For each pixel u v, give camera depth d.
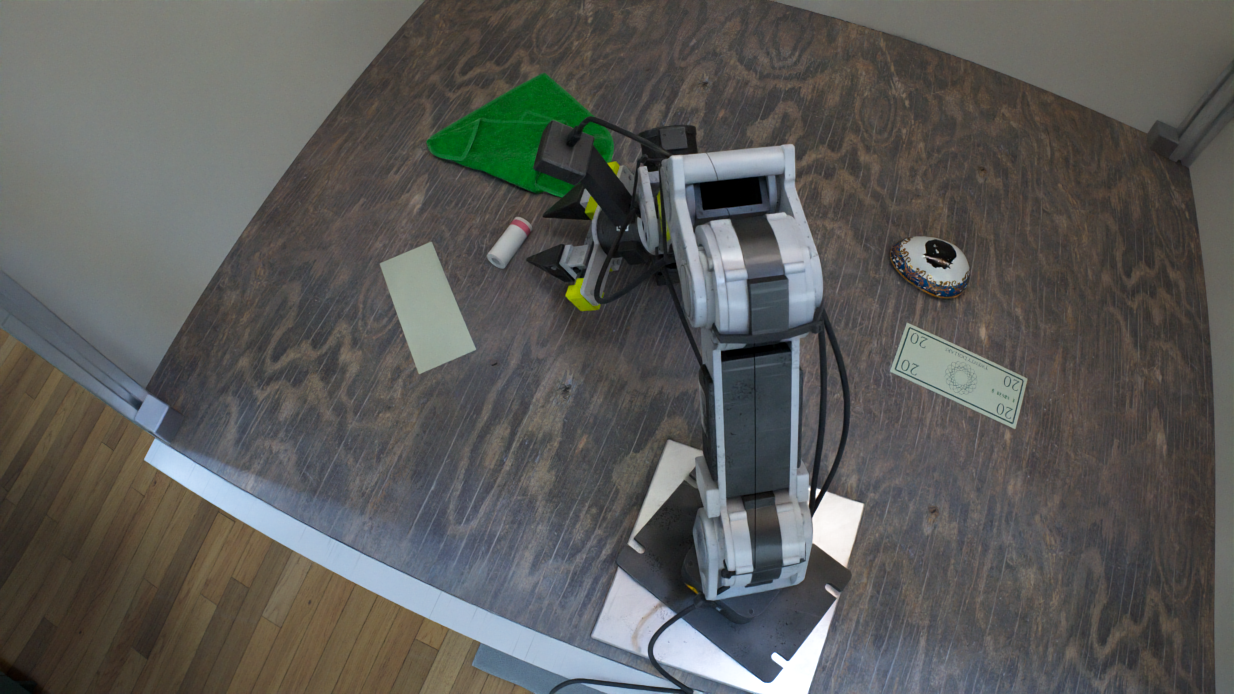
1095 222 0.831
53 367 1.700
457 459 0.704
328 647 1.371
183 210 0.731
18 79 0.472
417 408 0.730
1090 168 0.876
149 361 0.741
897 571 0.638
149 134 0.642
